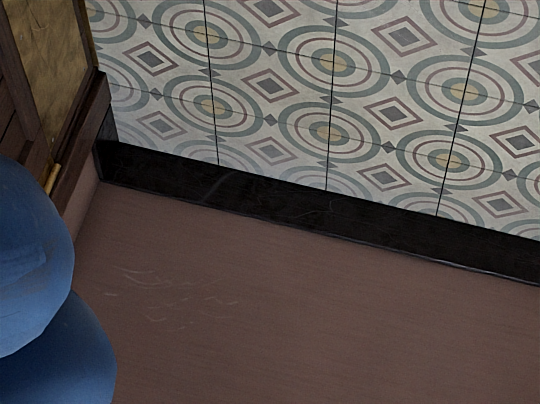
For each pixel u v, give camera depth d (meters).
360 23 1.740
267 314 2.078
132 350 2.050
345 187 2.154
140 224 2.166
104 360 0.094
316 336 2.057
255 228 2.159
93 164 2.151
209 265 2.125
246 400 2.004
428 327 2.062
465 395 2.002
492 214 2.094
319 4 1.729
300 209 2.162
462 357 2.034
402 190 2.108
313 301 2.088
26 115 1.772
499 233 2.132
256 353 2.044
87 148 2.040
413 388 2.009
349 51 1.805
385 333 2.058
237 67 1.923
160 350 2.049
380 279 2.106
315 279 2.108
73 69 1.923
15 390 0.090
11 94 1.723
